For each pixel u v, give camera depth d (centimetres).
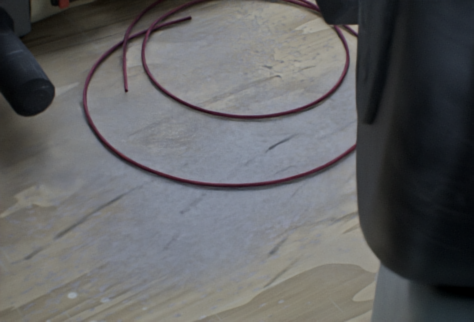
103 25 90.7
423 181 11.7
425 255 12.7
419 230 12.3
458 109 10.9
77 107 83.2
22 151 79.5
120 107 83.4
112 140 80.7
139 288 70.6
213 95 84.9
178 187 77.4
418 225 12.3
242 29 91.1
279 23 91.9
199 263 72.5
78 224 74.5
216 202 76.5
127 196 76.6
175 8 92.2
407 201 12.1
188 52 88.6
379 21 12.7
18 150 79.5
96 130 80.8
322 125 82.9
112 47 88.0
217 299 70.4
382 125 12.8
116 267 71.9
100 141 80.6
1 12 82.9
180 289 70.8
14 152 79.4
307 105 83.9
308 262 73.0
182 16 92.1
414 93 11.2
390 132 11.9
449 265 12.9
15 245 72.9
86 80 84.9
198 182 77.3
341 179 78.8
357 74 15.7
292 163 79.8
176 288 70.8
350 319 69.7
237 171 78.8
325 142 81.5
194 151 80.2
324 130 82.5
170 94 84.1
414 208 12.1
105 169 78.5
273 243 74.1
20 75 77.7
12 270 71.4
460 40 10.5
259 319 69.4
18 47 79.9
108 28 90.5
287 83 86.3
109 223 74.7
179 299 70.2
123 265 72.1
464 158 11.2
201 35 90.2
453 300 14.3
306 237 74.6
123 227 74.4
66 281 70.9
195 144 80.8
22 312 68.9
